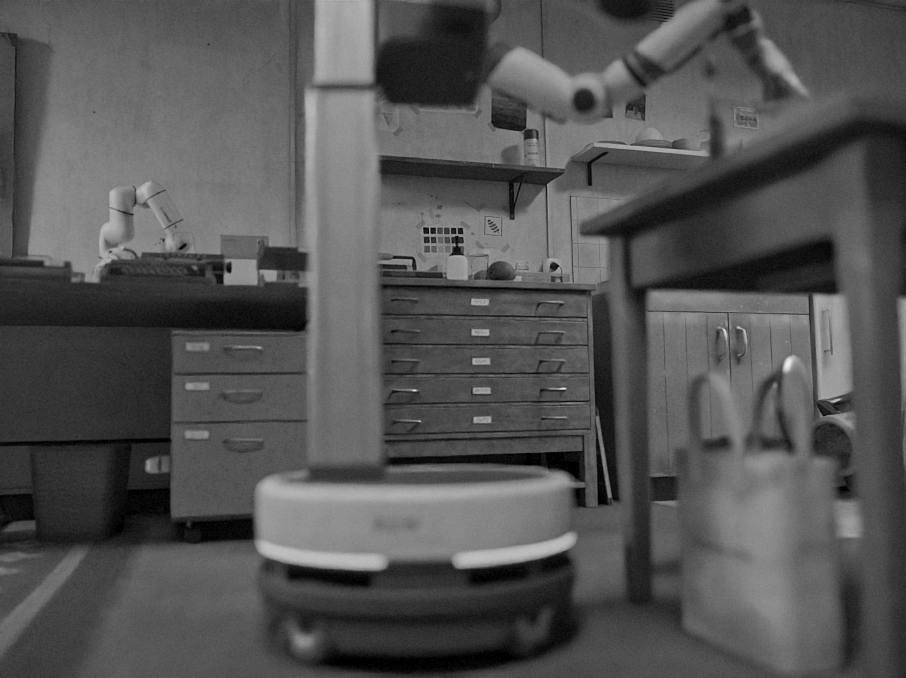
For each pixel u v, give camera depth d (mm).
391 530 1189
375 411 1381
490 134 3811
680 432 3318
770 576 1206
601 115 1654
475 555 1202
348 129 1415
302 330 3299
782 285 1694
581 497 3207
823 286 1824
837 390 3550
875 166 1080
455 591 1190
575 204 3900
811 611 1191
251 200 3472
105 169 3313
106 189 3308
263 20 3546
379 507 1195
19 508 3117
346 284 1395
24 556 2253
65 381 3209
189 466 2424
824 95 4390
